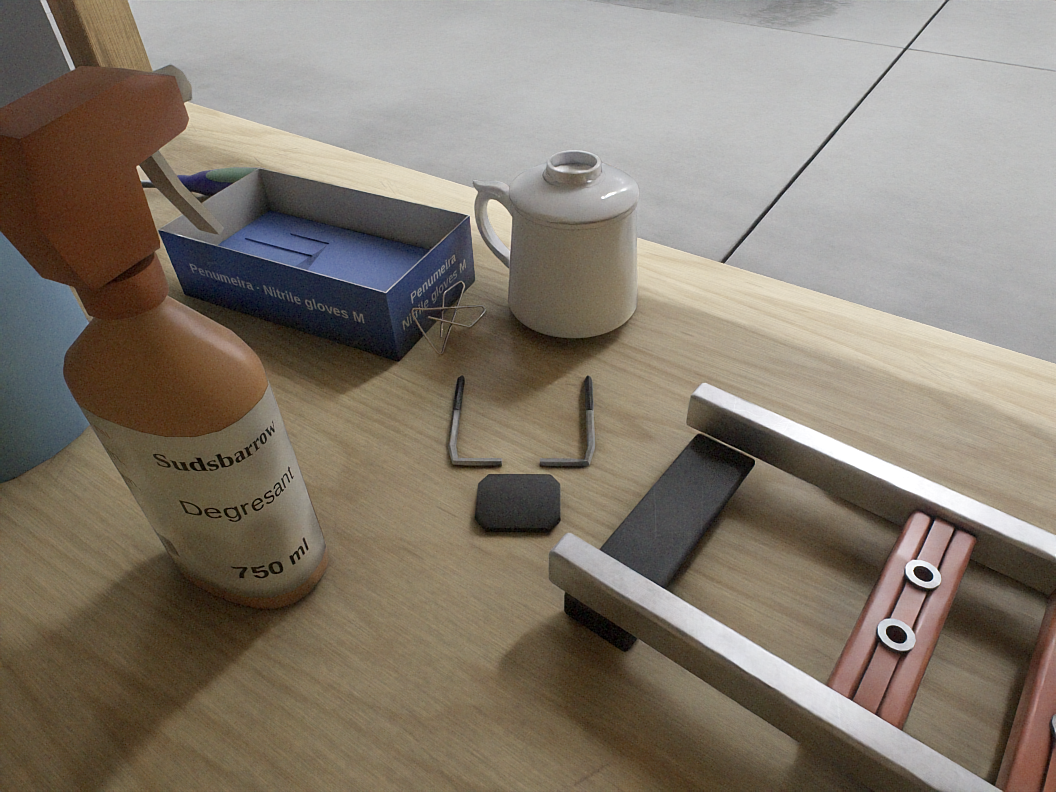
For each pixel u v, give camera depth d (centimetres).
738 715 34.2
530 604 38.8
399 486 45.1
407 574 40.4
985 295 92.3
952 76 148.1
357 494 44.7
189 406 29.1
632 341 55.1
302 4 199.4
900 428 47.7
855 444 46.8
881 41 165.0
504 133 132.7
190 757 33.4
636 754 33.1
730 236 104.3
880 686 31.0
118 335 28.7
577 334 53.4
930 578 35.3
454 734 33.9
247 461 31.8
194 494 32.3
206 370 29.5
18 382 44.3
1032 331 86.7
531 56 163.3
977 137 126.6
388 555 41.4
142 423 29.6
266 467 32.9
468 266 59.7
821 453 40.4
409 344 54.6
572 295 51.4
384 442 47.9
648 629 33.7
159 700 35.5
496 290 60.6
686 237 104.4
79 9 90.1
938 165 119.1
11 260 42.5
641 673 35.9
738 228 105.9
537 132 132.7
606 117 137.0
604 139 129.7
